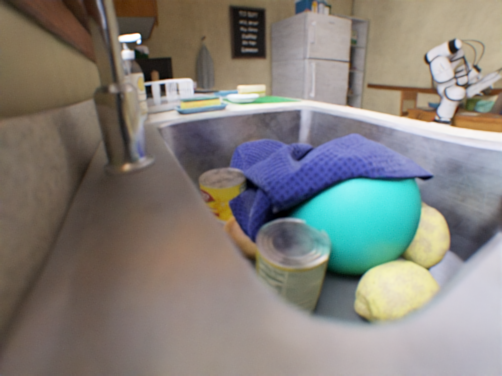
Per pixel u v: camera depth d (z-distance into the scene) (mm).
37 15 189
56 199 132
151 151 266
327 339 67
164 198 159
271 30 2433
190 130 466
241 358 63
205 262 103
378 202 210
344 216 220
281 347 66
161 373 59
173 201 155
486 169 262
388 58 2560
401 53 2402
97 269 97
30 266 89
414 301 185
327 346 65
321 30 1991
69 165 171
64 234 118
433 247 260
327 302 260
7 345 65
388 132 382
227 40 2273
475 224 278
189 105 534
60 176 147
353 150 237
